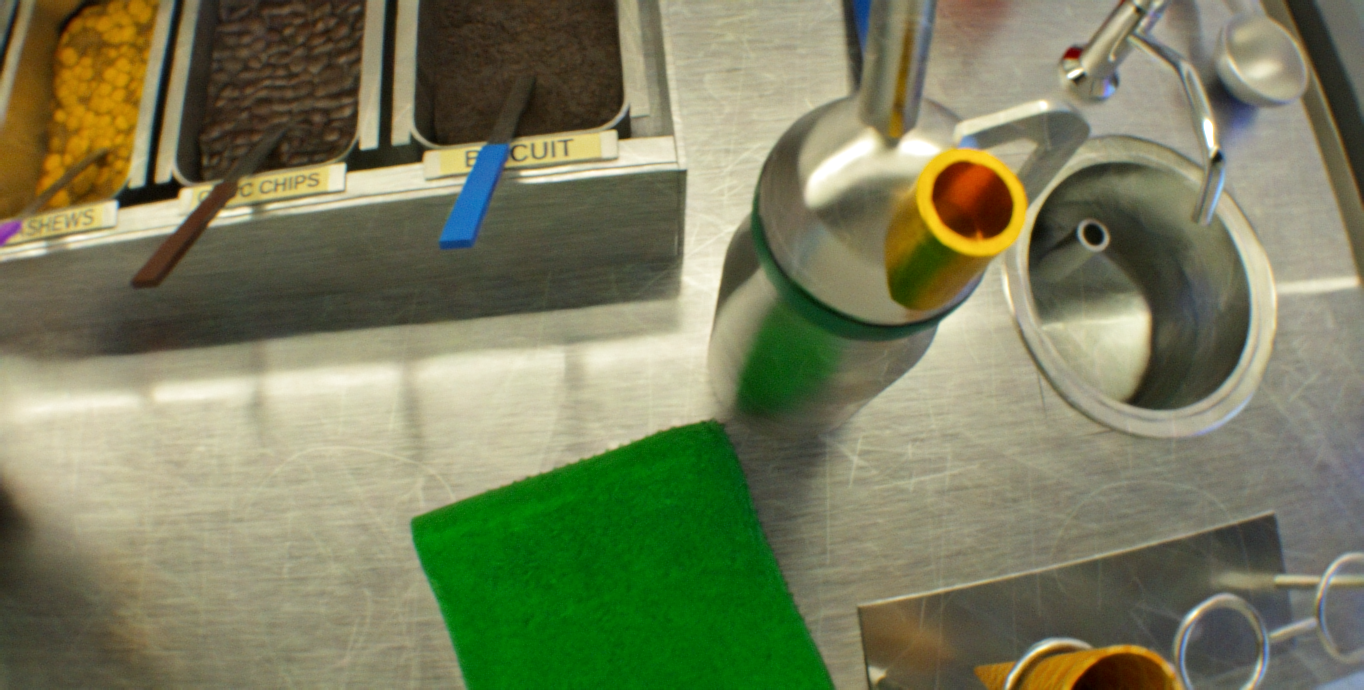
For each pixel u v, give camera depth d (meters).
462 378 0.411
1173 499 0.390
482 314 0.419
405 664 0.375
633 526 0.367
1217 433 0.399
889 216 0.193
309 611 0.381
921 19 0.165
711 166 0.439
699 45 0.459
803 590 0.383
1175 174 0.439
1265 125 0.447
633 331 0.416
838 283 0.207
